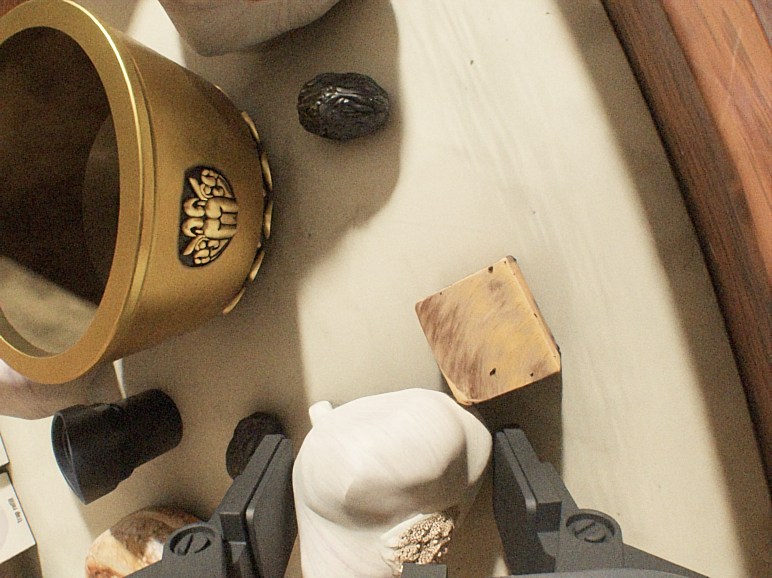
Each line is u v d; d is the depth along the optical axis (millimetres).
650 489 121
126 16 180
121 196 95
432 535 105
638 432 121
